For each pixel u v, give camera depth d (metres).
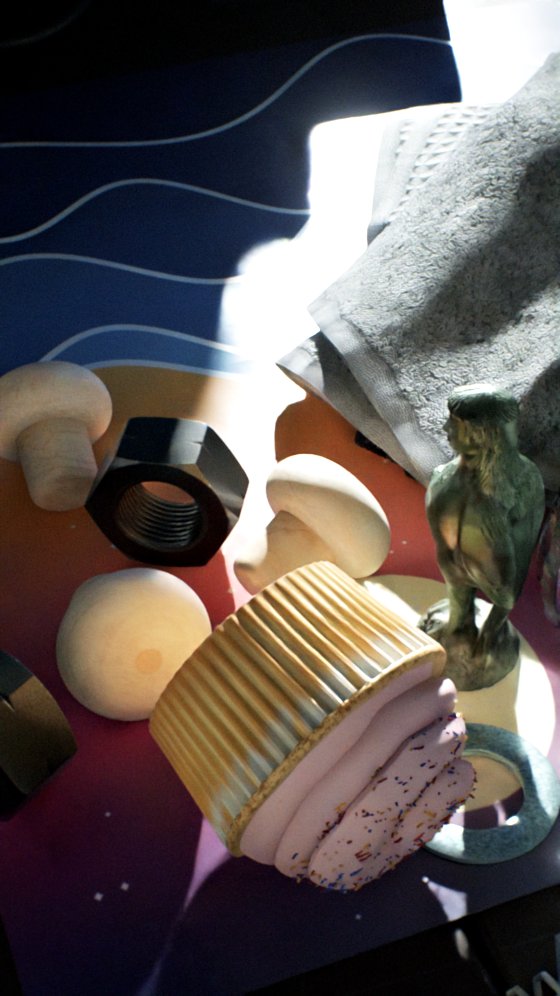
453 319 0.417
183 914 0.316
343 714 0.281
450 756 0.295
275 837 0.292
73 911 0.317
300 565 0.367
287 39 0.630
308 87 0.595
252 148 0.559
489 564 0.326
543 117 0.435
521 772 0.338
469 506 0.324
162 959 0.308
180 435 0.376
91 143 0.564
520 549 0.334
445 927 0.313
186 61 0.616
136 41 0.631
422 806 0.297
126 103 0.588
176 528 0.393
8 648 0.373
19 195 0.536
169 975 0.305
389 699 0.291
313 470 0.365
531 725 0.352
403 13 0.648
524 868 0.323
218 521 0.379
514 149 0.436
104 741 0.350
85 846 0.329
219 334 0.471
